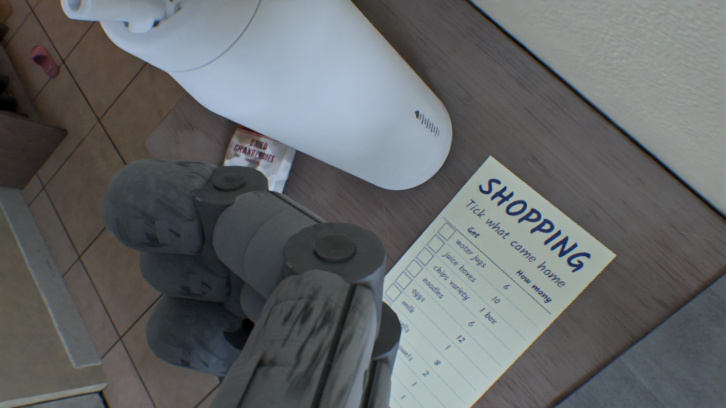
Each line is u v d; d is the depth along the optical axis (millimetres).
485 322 335
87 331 1589
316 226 72
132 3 160
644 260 304
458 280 346
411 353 352
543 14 272
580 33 250
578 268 317
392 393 353
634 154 314
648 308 300
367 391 70
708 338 284
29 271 1610
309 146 256
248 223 74
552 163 333
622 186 315
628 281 306
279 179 396
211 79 190
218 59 180
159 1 171
